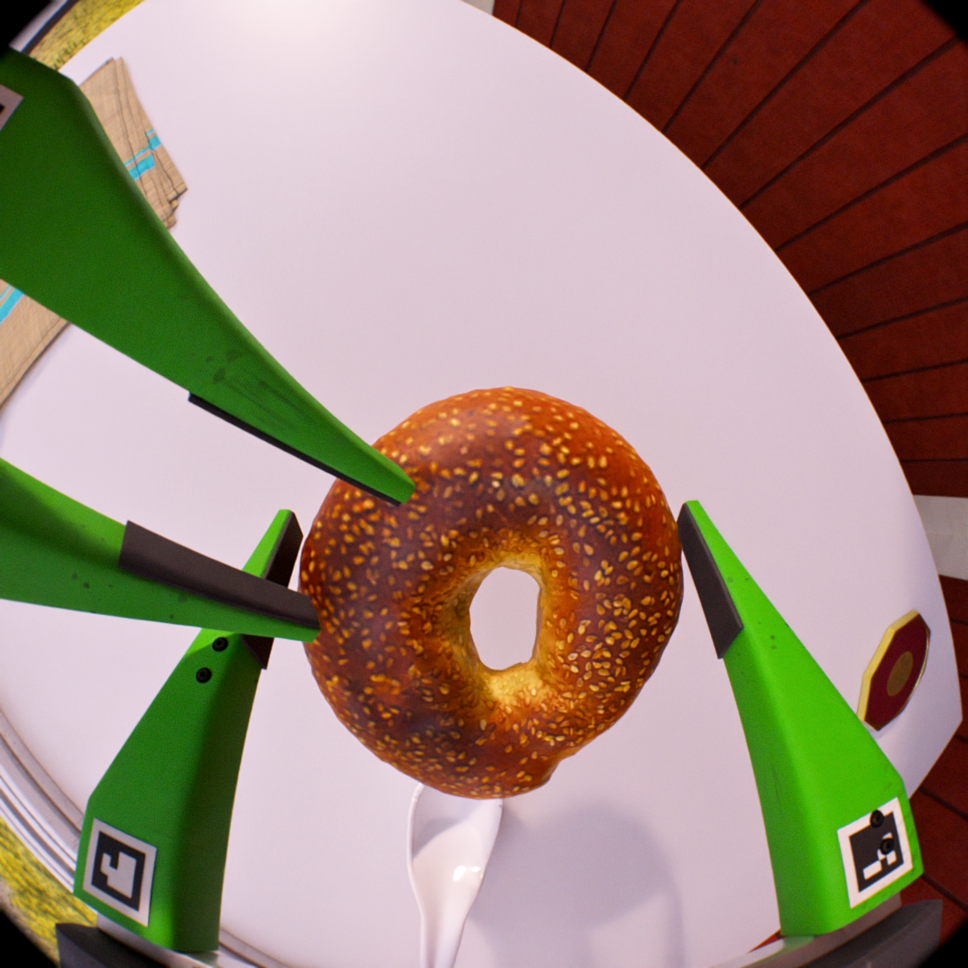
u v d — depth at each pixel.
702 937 0.236
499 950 0.215
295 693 0.200
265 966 0.182
